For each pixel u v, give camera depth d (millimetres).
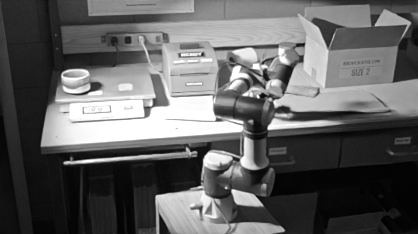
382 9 2758
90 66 2566
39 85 2587
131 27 2507
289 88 2354
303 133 2057
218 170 1775
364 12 2563
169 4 2543
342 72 2361
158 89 2336
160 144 1964
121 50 2541
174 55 2260
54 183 1993
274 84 1794
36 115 2643
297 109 2173
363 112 2145
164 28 2537
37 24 2473
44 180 2789
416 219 2755
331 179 3121
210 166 1778
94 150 1978
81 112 2053
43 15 2462
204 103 2216
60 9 2465
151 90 2168
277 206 2374
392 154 2150
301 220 2434
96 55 2580
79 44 2493
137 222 2183
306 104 2217
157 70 2481
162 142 1962
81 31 2472
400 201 2897
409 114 2154
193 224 1831
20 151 2687
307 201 2390
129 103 2109
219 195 1813
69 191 2764
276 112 2151
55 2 2382
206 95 2288
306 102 2234
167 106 2185
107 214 2145
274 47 2732
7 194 3265
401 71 2572
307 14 2501
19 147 2677
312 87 2361
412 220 2696
